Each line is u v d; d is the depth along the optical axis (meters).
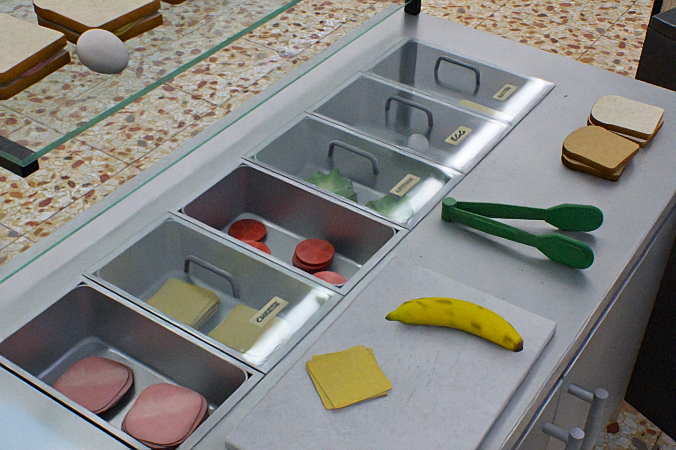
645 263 1.725
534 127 1.673
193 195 1.486
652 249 1.734
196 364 1.259
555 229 1.450
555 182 1.545
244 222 1.579
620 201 1.510
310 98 1.728
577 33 3.918
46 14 1.018
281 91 1.745
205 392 1.279
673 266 2.083
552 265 1.384
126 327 1.315
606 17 4.041
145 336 1.298
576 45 3.836
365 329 1.249
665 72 1.917
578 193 1.524
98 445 1.109
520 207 1.438
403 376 1.186
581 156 1.562
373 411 1.141
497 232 1.412
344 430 1.117
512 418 1.158
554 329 1.264
